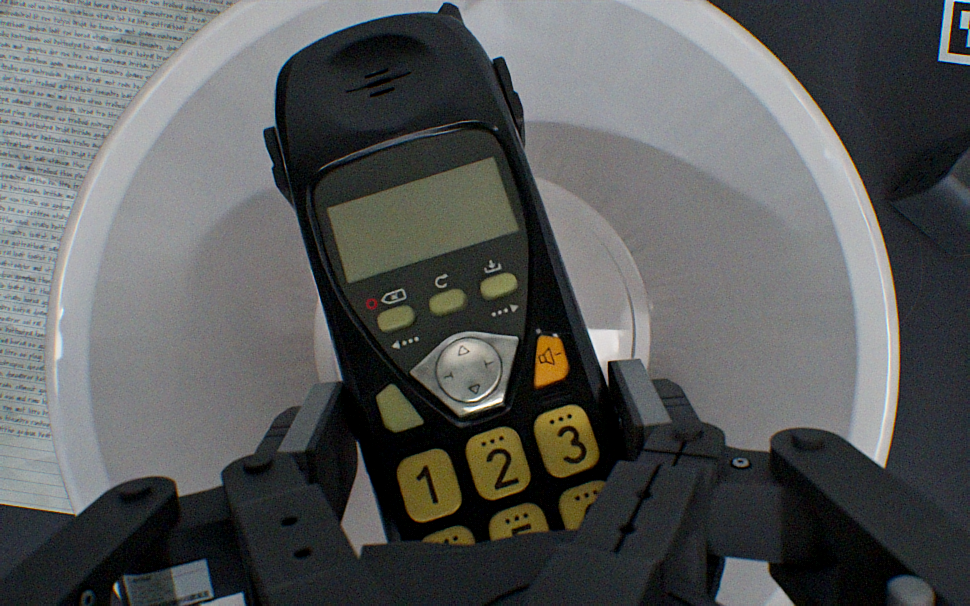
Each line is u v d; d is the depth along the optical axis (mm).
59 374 275
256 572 105
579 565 97
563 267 181
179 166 306
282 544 110
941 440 543
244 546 117
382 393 172
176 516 138
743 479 138
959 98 549
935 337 545
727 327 405
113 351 296
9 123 539
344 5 291
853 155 547
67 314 276
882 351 279
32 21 541
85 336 279
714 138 333
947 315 545
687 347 466
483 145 189
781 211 318
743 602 292
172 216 319
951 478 543
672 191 410
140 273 309
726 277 396
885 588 110
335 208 186
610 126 398
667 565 102
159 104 279
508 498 165
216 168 331
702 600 103
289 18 283
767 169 312
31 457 535
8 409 535
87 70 541
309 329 527
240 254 394
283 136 191
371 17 306
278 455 148
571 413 168
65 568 118
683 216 417
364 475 507
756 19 548
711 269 412
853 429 282
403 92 193
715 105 312
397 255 183
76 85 541
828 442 137
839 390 294
